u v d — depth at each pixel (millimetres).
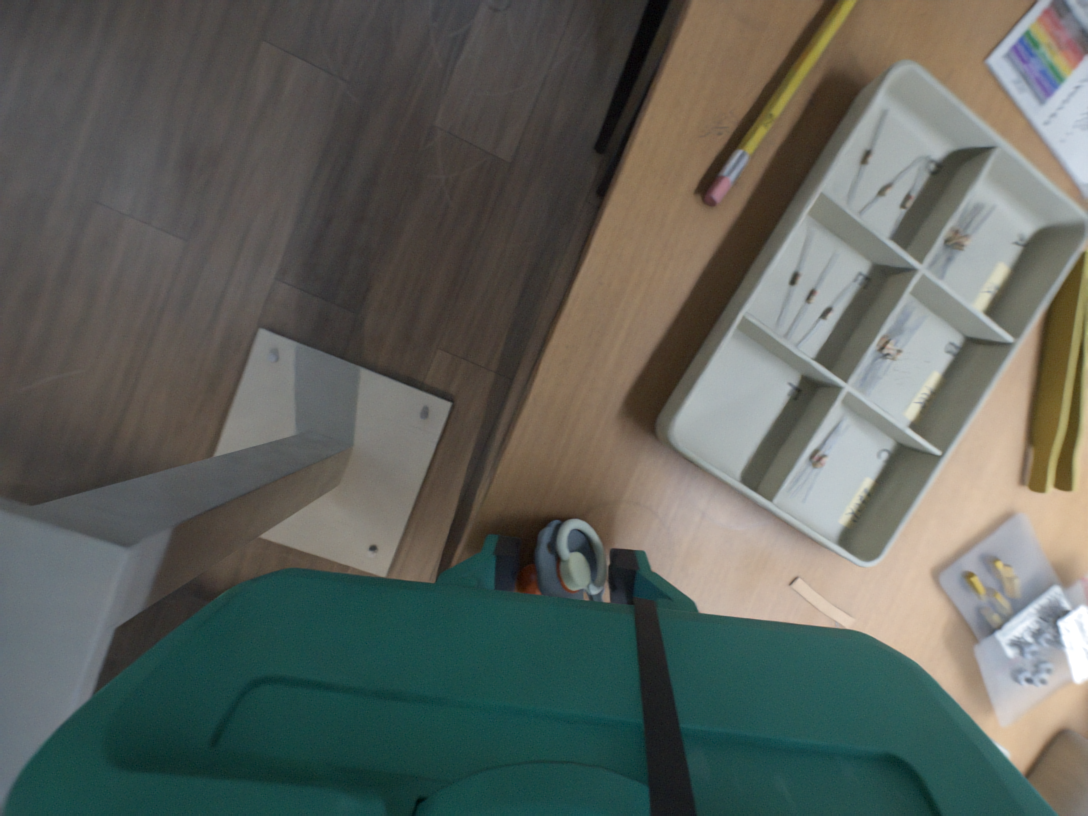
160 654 85
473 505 943
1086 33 182
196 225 832
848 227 168
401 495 911
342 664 92
